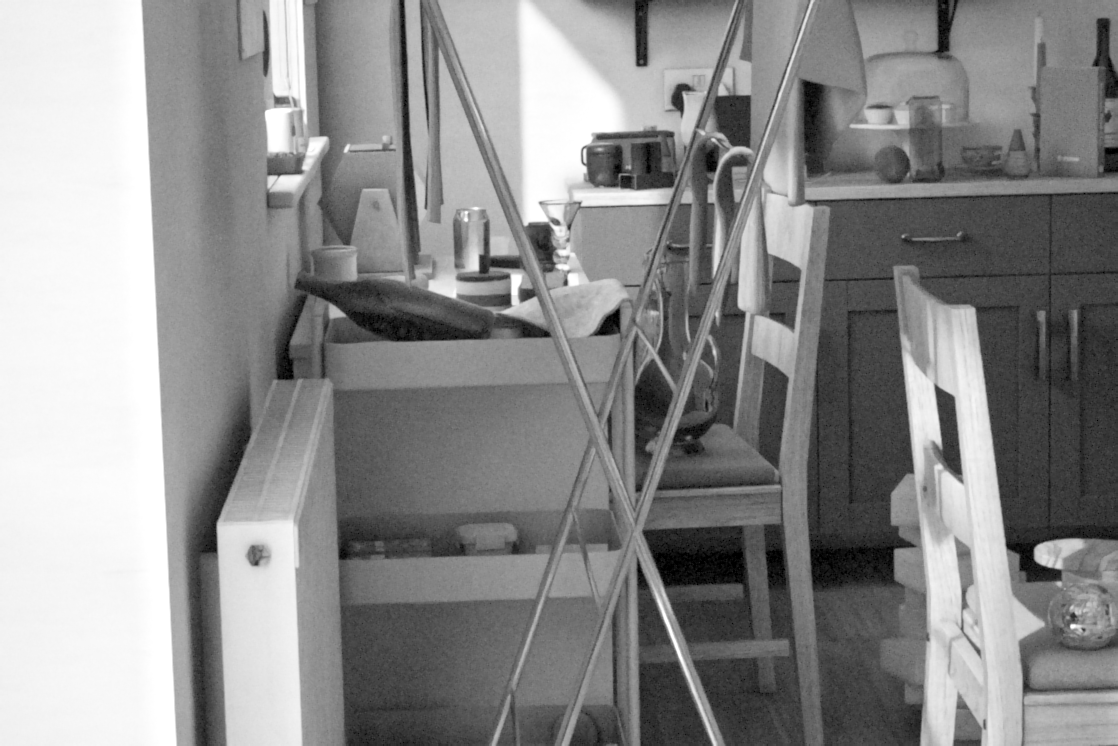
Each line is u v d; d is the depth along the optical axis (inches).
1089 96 205.45
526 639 130.25
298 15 194.42
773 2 114.52
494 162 103.06
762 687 179.94
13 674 90.37
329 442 126.01
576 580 140.34
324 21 215.97
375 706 155.15
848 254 204.24
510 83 217.45
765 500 162.37
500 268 187.42
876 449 206.98
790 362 165.37
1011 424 207.19
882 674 184.32
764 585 178.89
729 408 205.92
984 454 112.86
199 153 106.90
